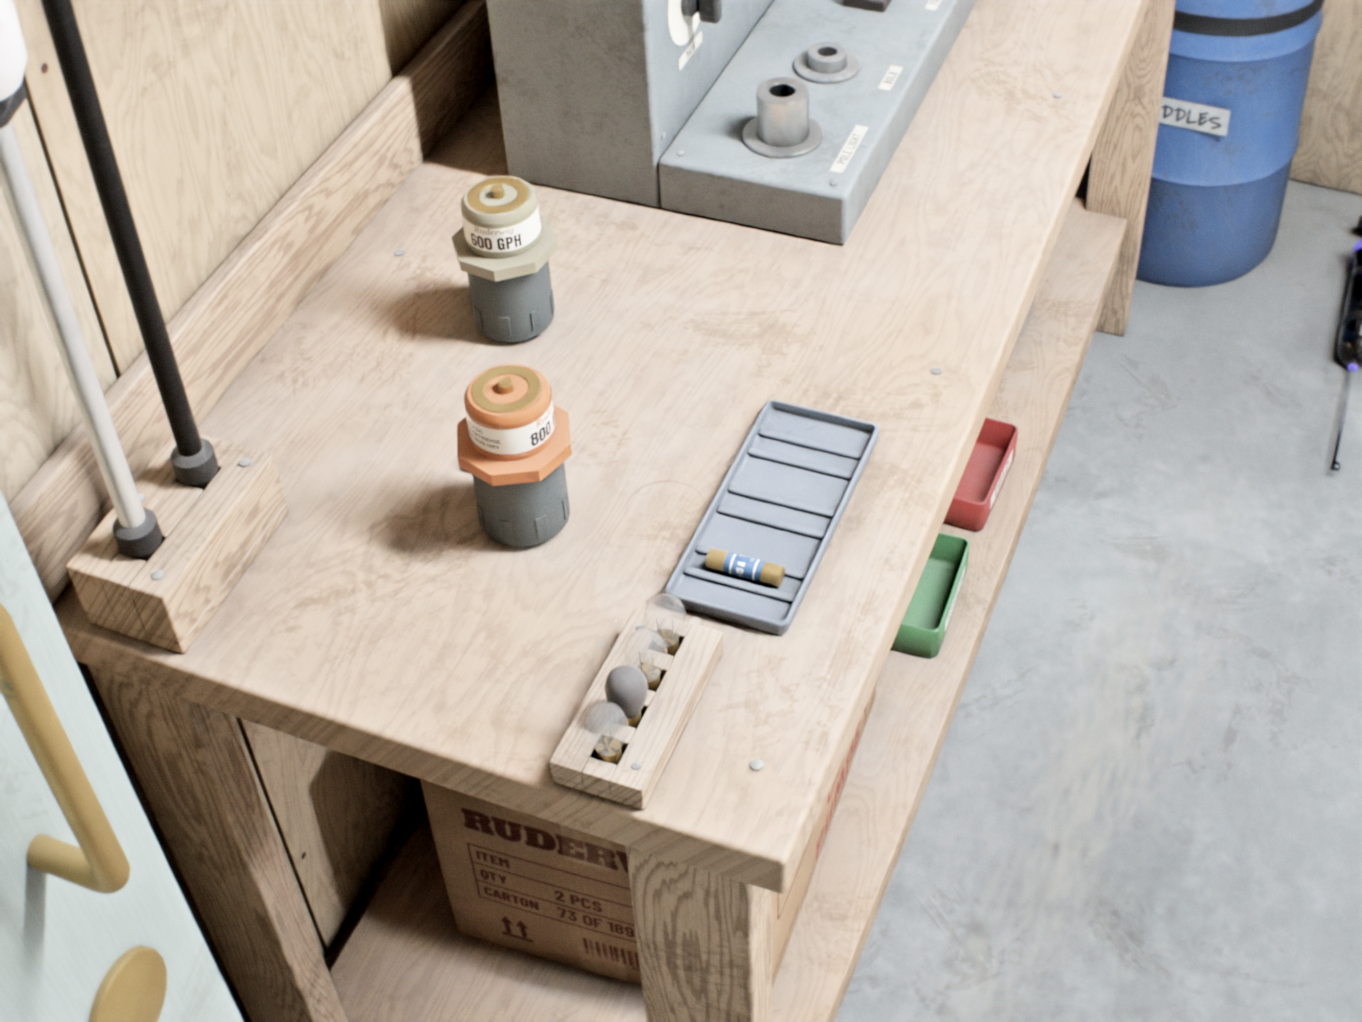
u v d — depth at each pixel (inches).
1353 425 99.75
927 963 77.41
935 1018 75.45
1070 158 58.92
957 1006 75.79
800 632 45.04
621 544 47.53
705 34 57.89
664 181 57.02
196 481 46.46
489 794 43.33
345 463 50.34
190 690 45.90
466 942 69.66
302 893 67.70
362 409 51.91
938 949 77.87
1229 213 104.71
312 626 46.08
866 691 44.51
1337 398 101.41
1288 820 81.28
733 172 55.85
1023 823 82.29
